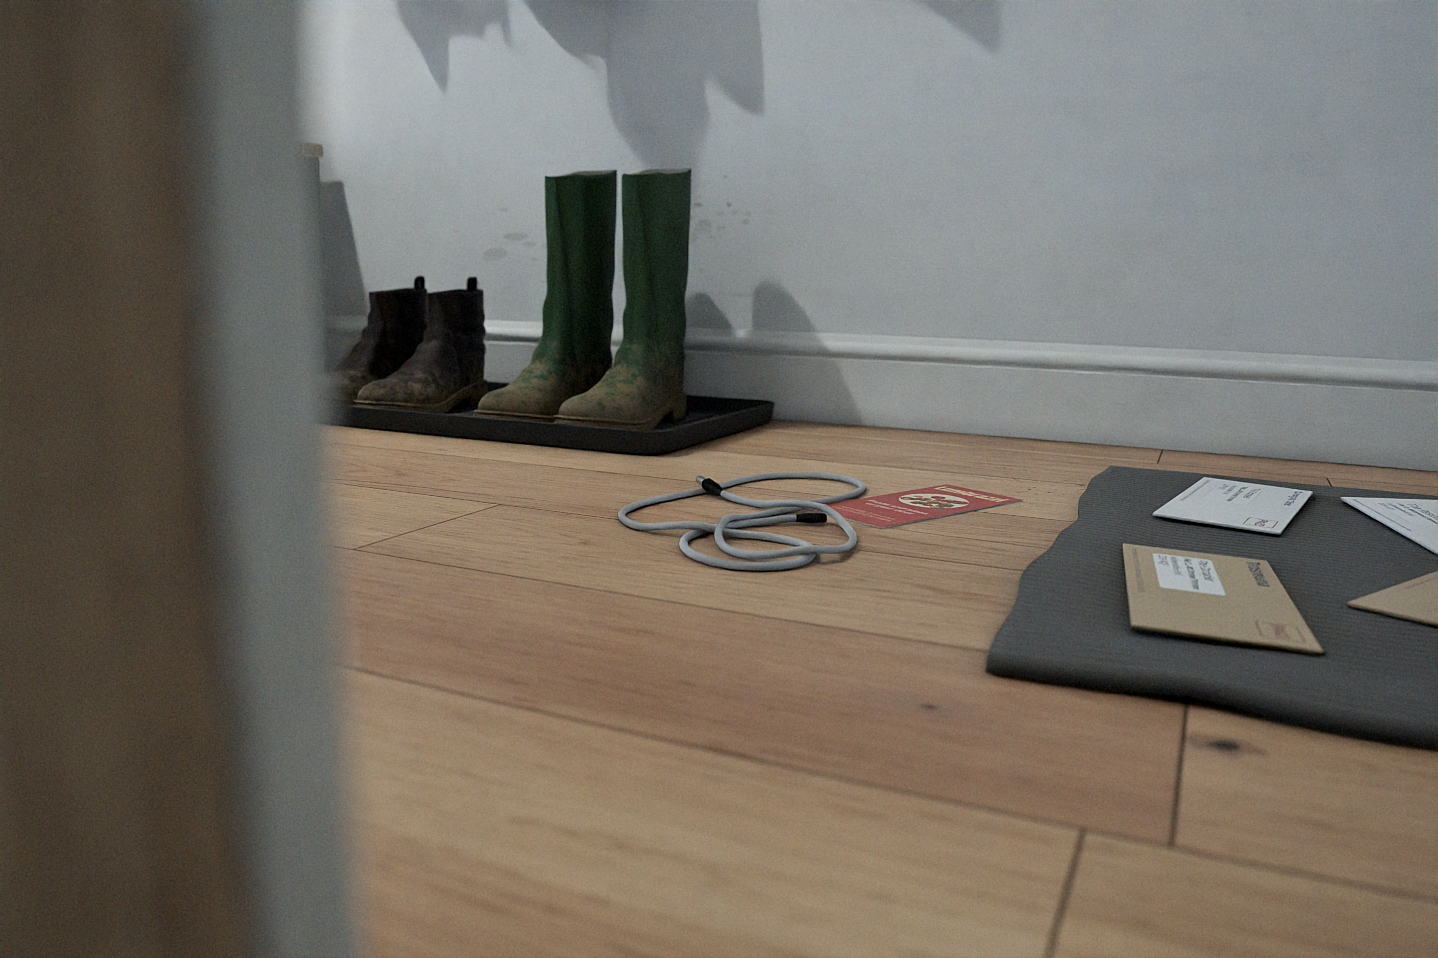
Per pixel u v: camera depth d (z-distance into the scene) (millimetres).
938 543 905
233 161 107
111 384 95
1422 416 1295
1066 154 1443
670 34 1663
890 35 1518
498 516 980
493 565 816
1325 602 729
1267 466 1317
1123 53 1391
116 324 95
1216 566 798
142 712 101
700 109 1662
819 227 1611
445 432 1440
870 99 1546
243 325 111
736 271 1681
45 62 87
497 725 527
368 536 898
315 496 122
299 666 122
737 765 488
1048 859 410
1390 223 1291
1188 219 1391
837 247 1604
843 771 484
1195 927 365
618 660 620
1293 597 740
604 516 987
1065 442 1485
